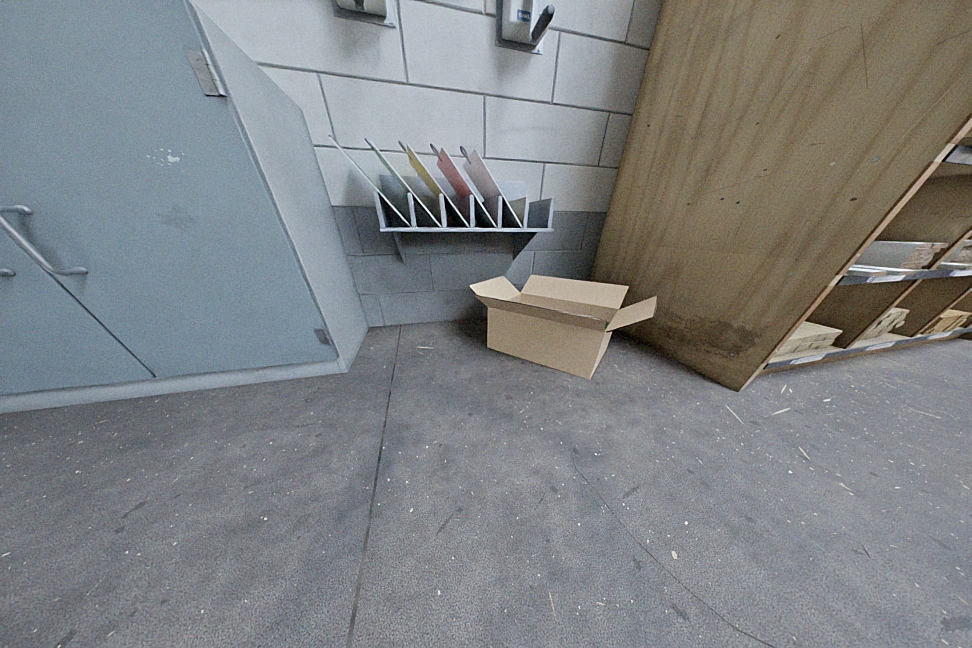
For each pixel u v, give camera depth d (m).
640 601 0.283
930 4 0.352
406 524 0.354
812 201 0.480
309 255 0.573
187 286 0.491
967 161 0.377
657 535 0.344
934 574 0.307
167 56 0.340
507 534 0.344
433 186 0.689
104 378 0.546
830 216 0.461
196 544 0.331
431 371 0.725
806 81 0.467
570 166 0.882
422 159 0.767
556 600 0.283
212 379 0.629
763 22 0.511
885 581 0.301
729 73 0.574
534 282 0.942
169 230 0.439
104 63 0.331
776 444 0.489
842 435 0.512
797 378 0.704
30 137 0.349
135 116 0.361
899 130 0.386
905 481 0.420
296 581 0.297
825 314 0.684
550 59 0.713
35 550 0.323
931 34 0.354
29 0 0.295
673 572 0.307
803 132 0.479
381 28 0.606
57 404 0.571
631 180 0.868
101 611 0.273
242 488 0.401
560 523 0.357
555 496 0.392
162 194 0.412
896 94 0.384
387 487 0.404
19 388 0.516
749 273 0.587
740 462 0.451
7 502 0.378
